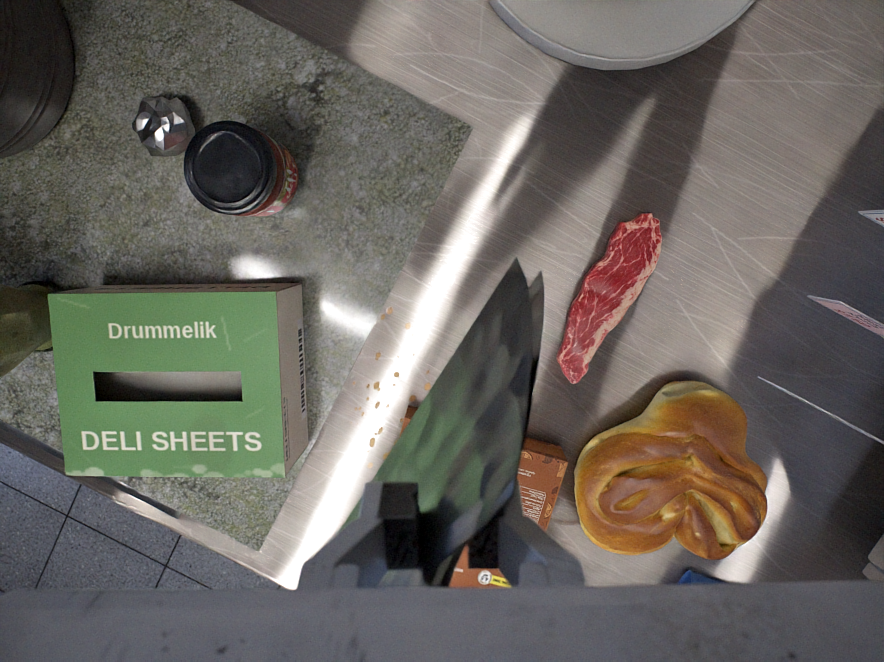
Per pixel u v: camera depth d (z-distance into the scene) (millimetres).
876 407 516
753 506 492
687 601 126
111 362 462
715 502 487
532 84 493
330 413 539
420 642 120
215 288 478
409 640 121
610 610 125
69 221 523
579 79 490
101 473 475
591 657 116
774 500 531
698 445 480
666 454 483
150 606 130
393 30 492
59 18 480
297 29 495
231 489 550
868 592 126
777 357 514
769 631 119
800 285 505
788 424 521
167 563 1561
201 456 470
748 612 123
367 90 496
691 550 500
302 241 516
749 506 493
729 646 116
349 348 527
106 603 132
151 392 502
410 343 527
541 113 495
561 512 542
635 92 490
